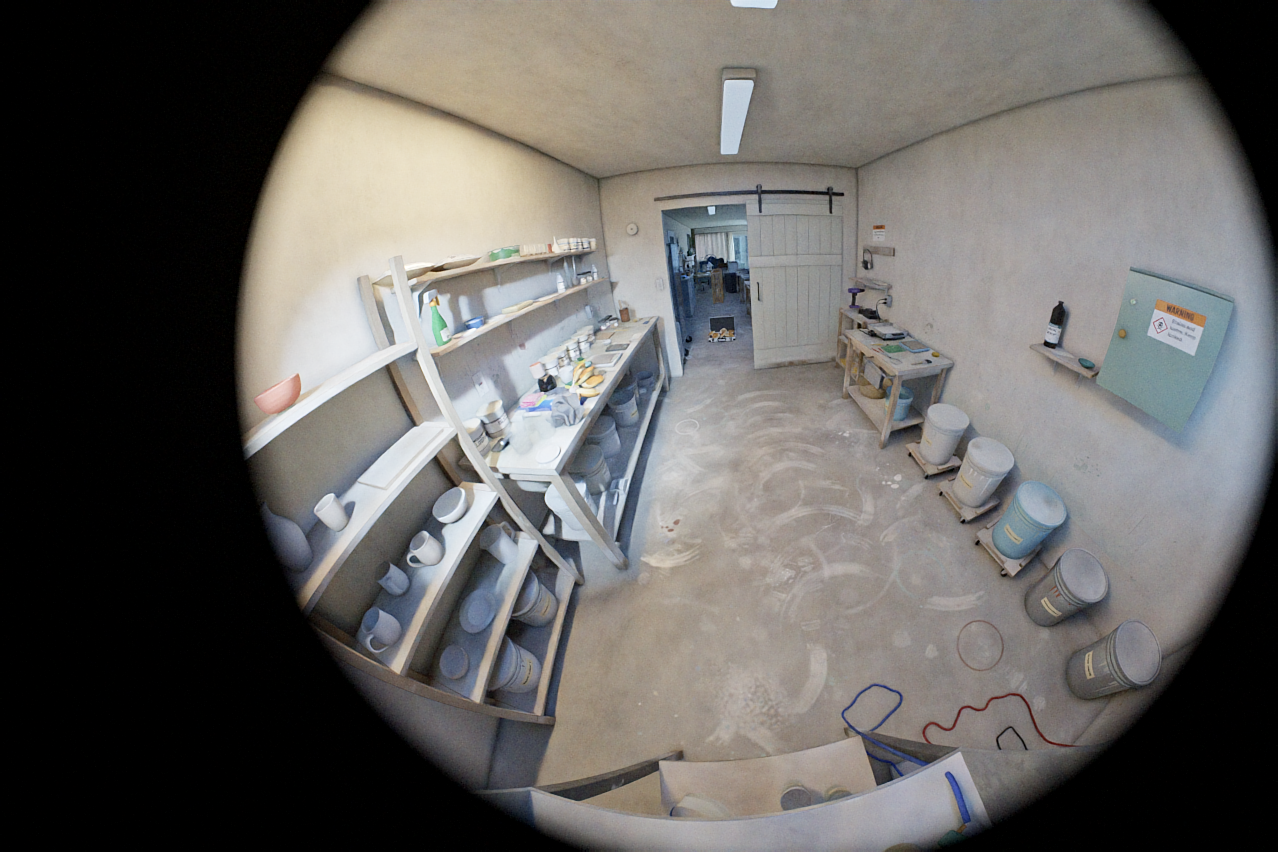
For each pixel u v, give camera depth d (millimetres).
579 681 576
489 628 434
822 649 815
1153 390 393
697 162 2411
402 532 371
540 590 763
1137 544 378
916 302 2178
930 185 1704
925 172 1713
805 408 2670
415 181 479
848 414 2529
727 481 1853
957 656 630
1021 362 1204
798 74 964
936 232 1776
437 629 310
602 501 1377
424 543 386
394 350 394
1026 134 820
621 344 1942
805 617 971
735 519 1552
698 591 1110
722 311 6452
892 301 2548
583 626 834
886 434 1985
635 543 1352
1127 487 513
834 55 786
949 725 361
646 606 1003
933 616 848
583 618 873
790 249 2973
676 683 666
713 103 1243
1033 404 1122
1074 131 560
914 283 2166
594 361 1640
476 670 276
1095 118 430
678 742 423
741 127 1469
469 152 726
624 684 620
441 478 627
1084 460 771
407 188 451
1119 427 605
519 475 851
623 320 2610
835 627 907
